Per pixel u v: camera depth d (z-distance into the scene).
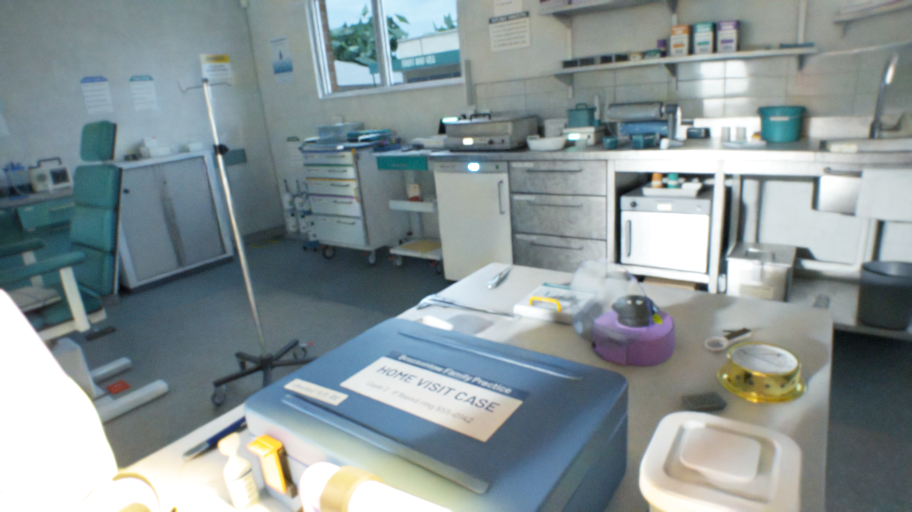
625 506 0.531
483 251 3.228
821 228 2.570
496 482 0.415
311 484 0.206
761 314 0.919
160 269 4.066
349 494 0.190
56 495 0.243
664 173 2.982
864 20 2.230
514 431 0.475
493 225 3.121
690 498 0.354
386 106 4.117
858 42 2.259
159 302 3.678
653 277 2.873
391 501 0.181
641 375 0.768
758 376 0.671
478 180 3.090
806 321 0.873
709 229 2.438
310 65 4.509
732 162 2.233
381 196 3.979
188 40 4.422
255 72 4.990
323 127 4.646
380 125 4.218
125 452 1.975
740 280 2.395
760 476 0.369
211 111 2.038
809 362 0.749
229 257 4.525
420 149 3.625
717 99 2.700
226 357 2.732
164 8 4.211
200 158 4.235
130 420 2.200
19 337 0.230
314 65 4.478
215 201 4.353
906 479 1.503
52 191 3.348
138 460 1.922
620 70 2.960
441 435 0.479
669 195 2.548
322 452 0.478
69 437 0.247
